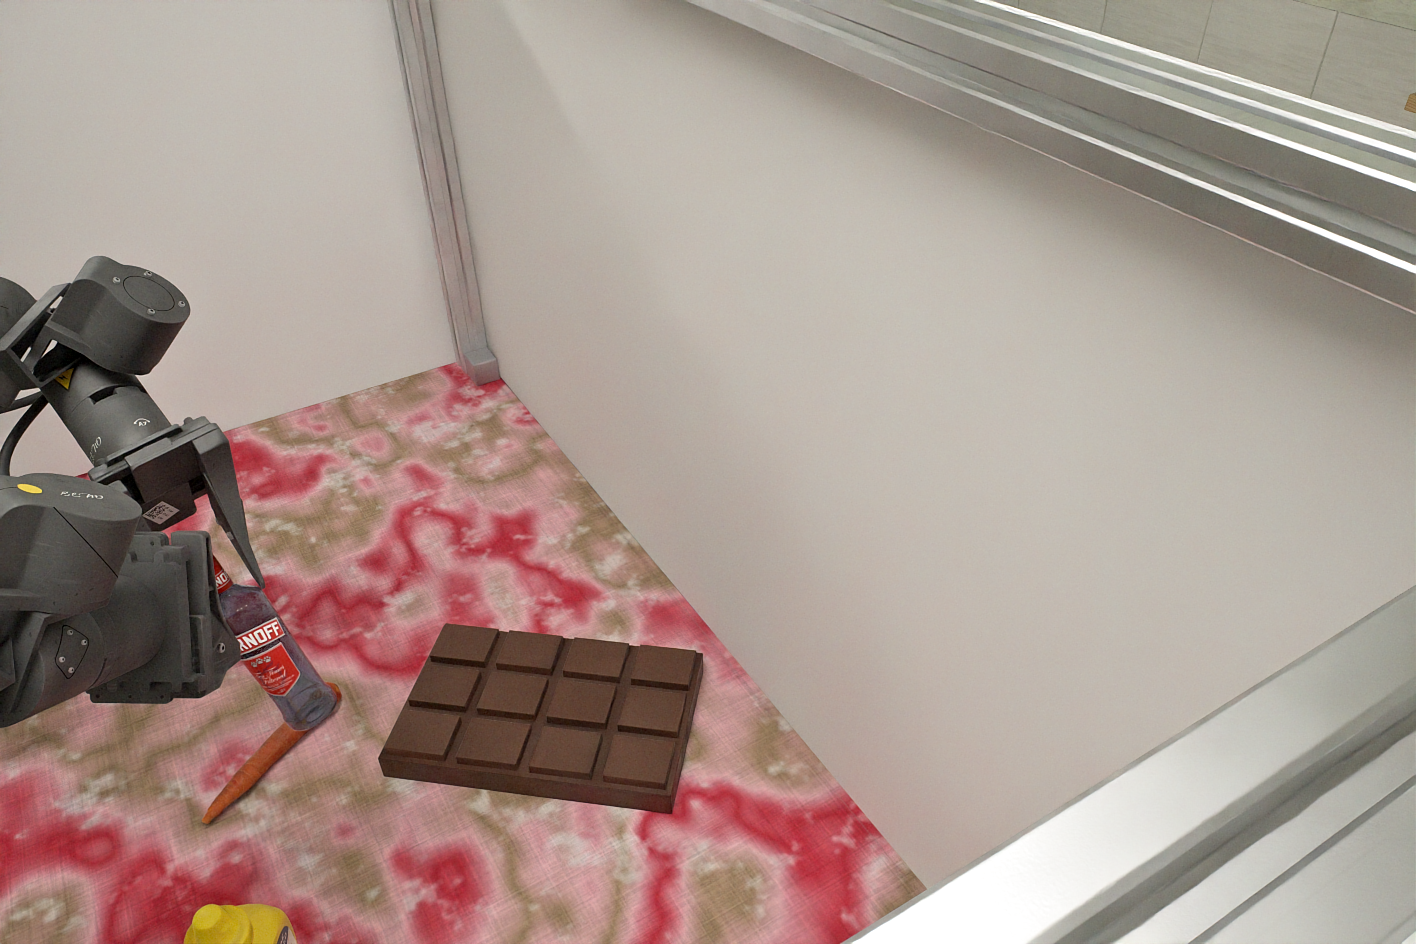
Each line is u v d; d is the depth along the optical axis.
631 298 1.027
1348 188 0.359
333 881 0.911
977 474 0.651
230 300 1.356
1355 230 0.371
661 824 0.950
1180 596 0.540
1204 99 0.407
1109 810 0.161
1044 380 0.573
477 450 1.401
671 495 1.107
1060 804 0.690
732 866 0.916
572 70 0.970
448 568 1.221
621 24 0.859
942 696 0.772
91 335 0.721
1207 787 0.163
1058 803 0.691
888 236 0.649
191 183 1.261
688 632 1.135
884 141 0.623
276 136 1.283
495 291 1.419
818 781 0.983
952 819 0.819
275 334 1.411
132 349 0.727
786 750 1.012
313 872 0.918
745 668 1.088
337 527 1.282
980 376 0.618
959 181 0.579
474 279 1.476
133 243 1.262
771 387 0.842
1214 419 0.486
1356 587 0.452
